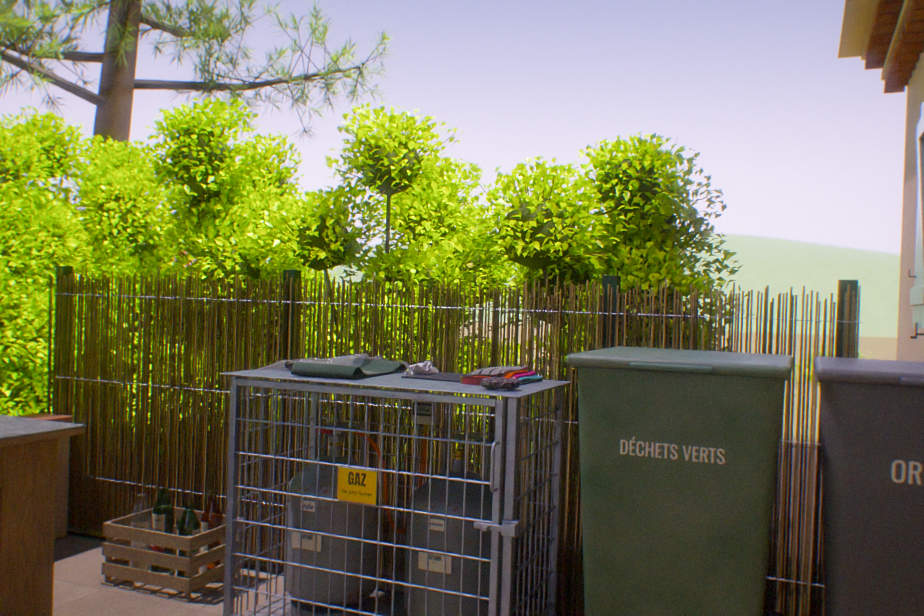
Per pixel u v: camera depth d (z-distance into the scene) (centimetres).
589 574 194.2
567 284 318.7
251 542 306.7
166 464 322.3
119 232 439.6
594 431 191.5
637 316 277.1
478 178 369.3
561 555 262.2
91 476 337.5
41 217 383.6
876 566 170.0
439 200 347.4
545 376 263.5
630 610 190.4
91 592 275.2
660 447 185.8
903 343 554.0
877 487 169.2
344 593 228.4
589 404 191.7
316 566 243.5
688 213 314.7
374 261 335.3
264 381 238.5
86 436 338.9
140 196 448.6
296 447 299.3
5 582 221.0
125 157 470.1
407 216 354.7
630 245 317.8
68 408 342.7
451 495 231.3
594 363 188.3
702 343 244.7
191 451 317.8
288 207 329.6
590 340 258.8
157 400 324.0
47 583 233.5
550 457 262.9
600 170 302.6
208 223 368.9
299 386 233.9
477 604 229.0
